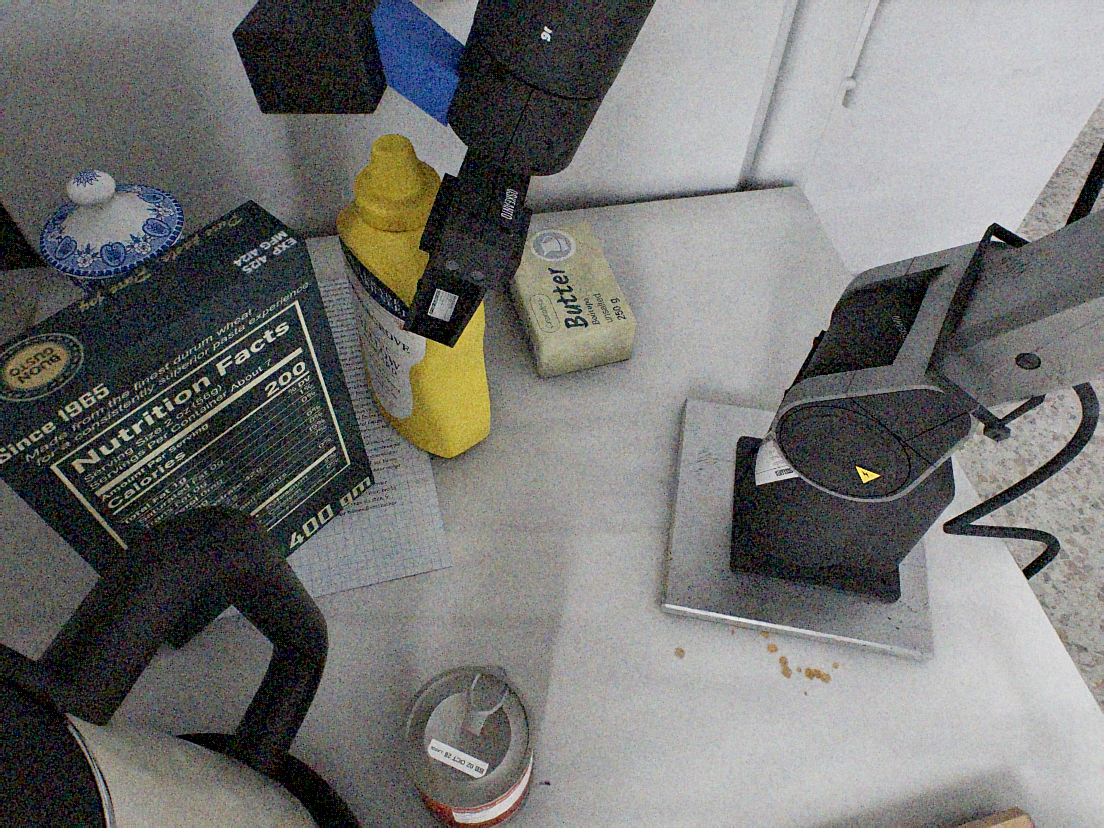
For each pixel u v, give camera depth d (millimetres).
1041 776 388
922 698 409
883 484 333
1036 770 390
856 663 418
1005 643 427
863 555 423
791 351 542
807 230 614
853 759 390
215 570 233
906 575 436
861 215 1598
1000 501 417
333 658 412
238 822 248
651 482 479
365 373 521
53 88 482
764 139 624
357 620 425
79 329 288
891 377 300
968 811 378
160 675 405
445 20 494
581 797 377
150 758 218
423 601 432
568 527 460
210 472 353
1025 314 271
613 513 466
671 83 560
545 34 272
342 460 431
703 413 497
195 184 553
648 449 493
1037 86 1419
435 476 477
